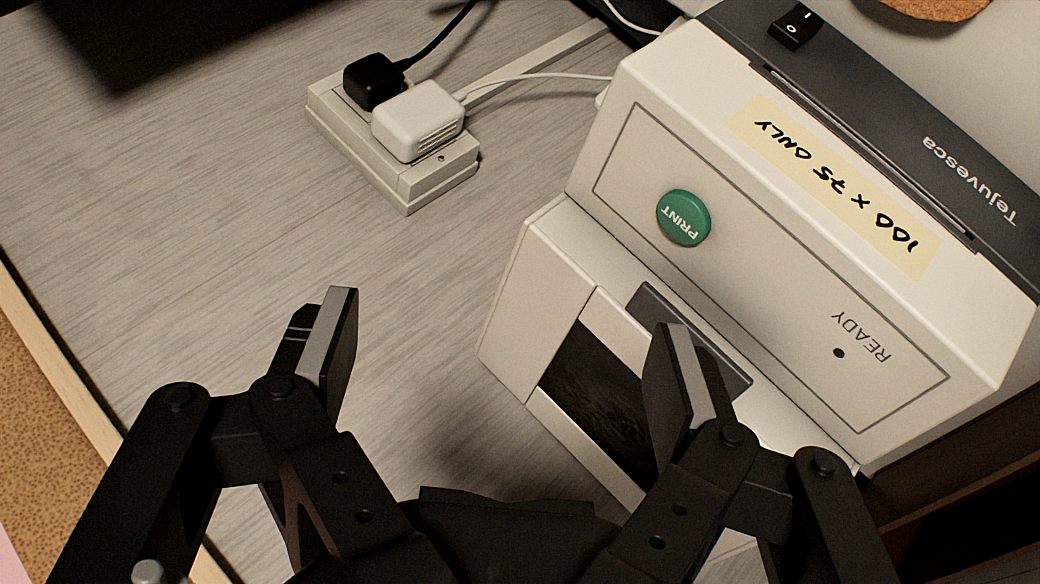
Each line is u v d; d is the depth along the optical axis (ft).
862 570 0.396
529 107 2.092
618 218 1.069
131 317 1.519
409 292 1.694
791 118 0.918
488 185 1.909
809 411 0.997
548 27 2.302
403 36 2.143
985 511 1.249
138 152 1.741
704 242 0.972
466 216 1.842
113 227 1.621
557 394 1.438
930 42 0.988
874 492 1.418
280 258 1.671
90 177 1.676
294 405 0.457
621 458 1.395
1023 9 0.871
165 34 1.962
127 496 0.378
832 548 0.408
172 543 0.396
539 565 0.382
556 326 1.183
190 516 0.449
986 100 0.972
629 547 0.375
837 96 0.969
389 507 0.378
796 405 1.019
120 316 1.515
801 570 0.471
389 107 1.688
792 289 0.905
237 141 1.819
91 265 1.561
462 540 0.390
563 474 1.540
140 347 1.490
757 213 0.882
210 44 1.975
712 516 0.399
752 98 0.922
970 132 1.014
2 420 1.313
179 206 1.686
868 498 1.420
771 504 0.473
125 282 1.558
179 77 1.891
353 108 1.797
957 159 0.959
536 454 1.552
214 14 2.040
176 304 1.558
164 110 1.824
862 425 0.938
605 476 1.343
